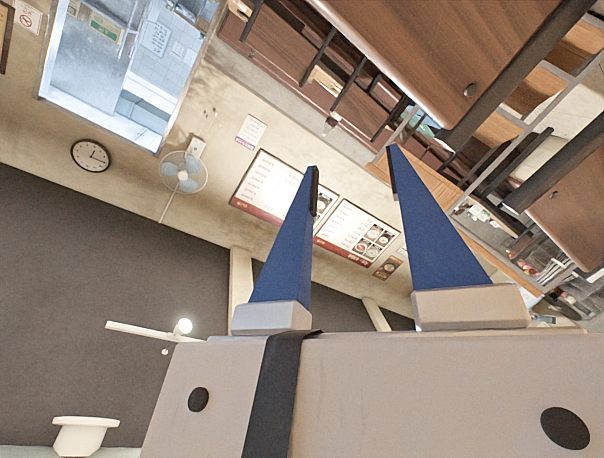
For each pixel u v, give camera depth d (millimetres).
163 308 2180
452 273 82
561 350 53
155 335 1781
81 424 1130
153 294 2227
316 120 2713
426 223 96
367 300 4314
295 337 75
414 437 54
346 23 209
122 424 1480
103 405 1496
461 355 58
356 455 56
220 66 2311
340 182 3153
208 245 3166
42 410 1346
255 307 100
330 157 2960
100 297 1954
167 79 6003
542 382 51
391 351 64
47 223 2170
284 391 66
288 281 103
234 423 68
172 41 5664
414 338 65
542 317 3397
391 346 64
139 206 2837
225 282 2842
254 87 2447
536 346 54
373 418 58
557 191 361
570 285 3353
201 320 2301
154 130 4374
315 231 3468
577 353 51
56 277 1884
